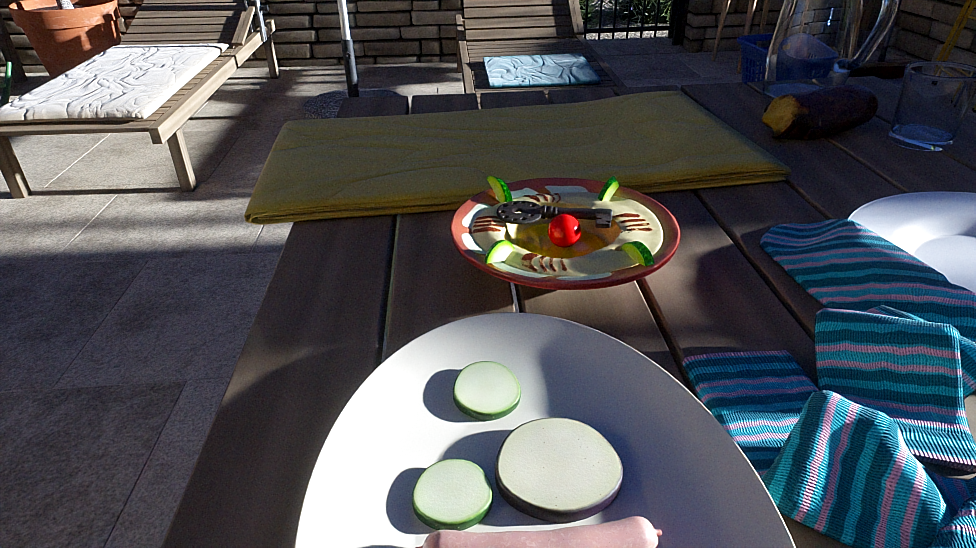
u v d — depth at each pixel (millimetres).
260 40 3600
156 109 2416
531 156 793
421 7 4019
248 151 2904
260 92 3671
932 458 400
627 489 383
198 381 1600
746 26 3711
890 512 358
